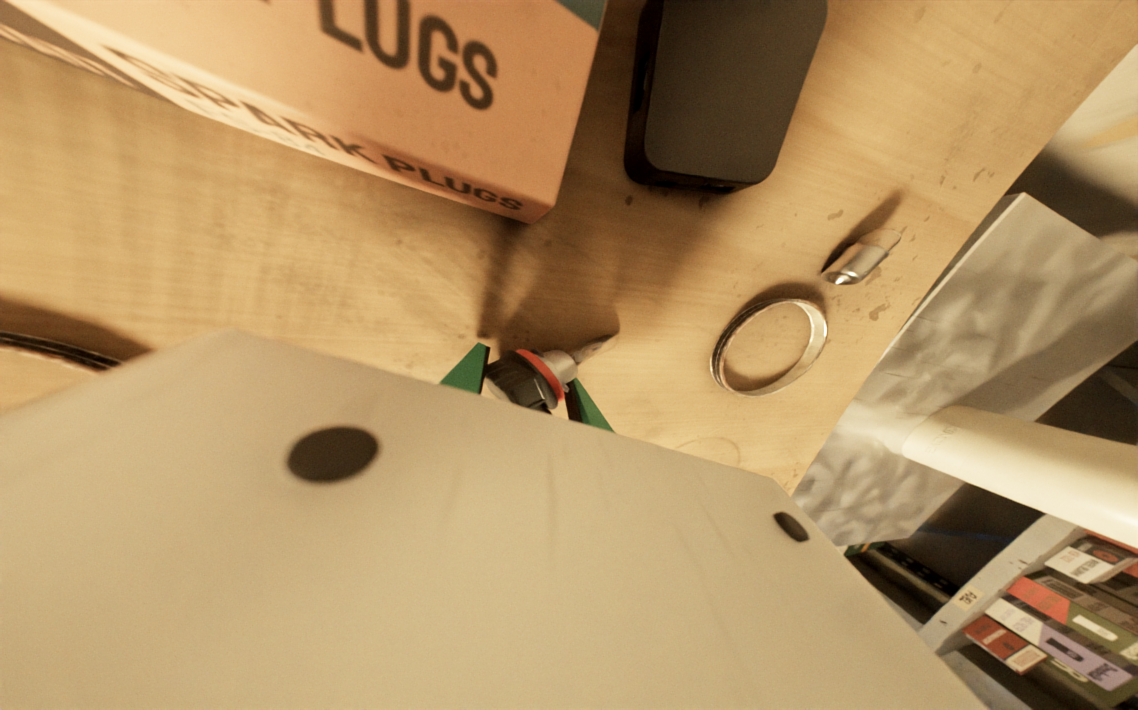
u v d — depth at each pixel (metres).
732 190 0.109
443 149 0.064
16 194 0.070
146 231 0.076
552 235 0.103
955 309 0.253
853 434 0.298
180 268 0.080
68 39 0.054
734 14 0.082
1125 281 0.303
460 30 0.058
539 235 0.101
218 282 0.083
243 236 0.081
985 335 0.284
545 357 0.103
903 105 0.122
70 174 0.070
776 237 0.131
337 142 0.064
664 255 0.118
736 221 0.121
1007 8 0.118
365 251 0.089
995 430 0.294
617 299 0.120
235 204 0.078
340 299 0.092
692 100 0.087
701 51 0.083
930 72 0.119
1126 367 0.889
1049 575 0.749
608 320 0.123
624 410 0.148
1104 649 0.710
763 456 0.204
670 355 0.142
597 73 0.088
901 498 0.405
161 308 0.082
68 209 0.072
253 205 0.079
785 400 0.184
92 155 0.070
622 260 0.114
